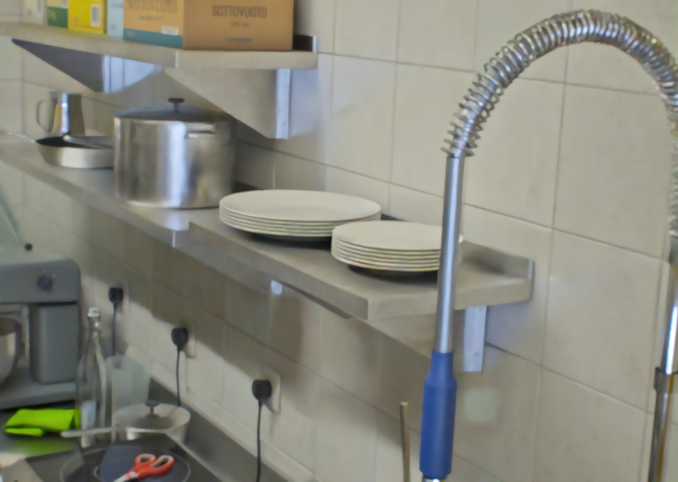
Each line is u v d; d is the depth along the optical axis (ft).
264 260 5.702
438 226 6.003
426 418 3.840
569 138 5.132
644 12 4.711
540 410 5.424
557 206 5.229
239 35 6.750
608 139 4.931
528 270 5.380
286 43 6.925
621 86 4.846
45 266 9.295
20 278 9.209
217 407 8.448
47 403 9.443
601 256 5.015
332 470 7.101
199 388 8.696
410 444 6.361
